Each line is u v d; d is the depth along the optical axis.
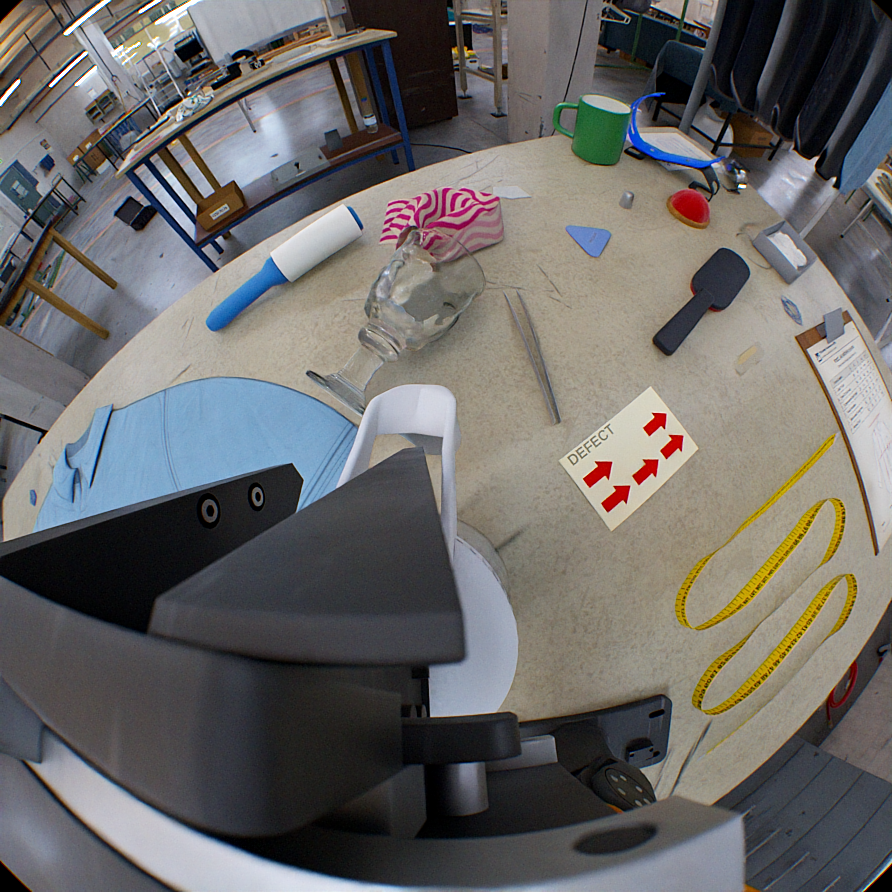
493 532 0.270
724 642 0.218
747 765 0.166
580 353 0.303
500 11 0.968
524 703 0.229
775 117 0.273
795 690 0.182
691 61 0.995
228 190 1.271
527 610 0.250
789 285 0.305
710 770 0.176
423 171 0.401
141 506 0.050
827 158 0.228
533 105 1.244
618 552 0.254
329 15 0.658
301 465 0.296
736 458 0.261
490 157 0.400
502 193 0.369
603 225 0.345
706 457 0.265
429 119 1.728
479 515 0.274
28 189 2.329
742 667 0.206
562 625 0.244
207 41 1.064
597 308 0.314
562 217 0.353
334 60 1.243
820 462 0.244
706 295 0.287
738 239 0.330
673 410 0.280
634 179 0.370
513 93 1.284
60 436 0.364
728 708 0.185
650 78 1.388
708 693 0.206
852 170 0.189
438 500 0.280
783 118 0.260
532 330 0.305
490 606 0.099
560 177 0.376
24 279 0.833
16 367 0.893
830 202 0.673
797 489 0.242
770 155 1.548
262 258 0.384
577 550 0.259
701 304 0.285
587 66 0.979
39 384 1.070
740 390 0.277
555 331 0.311
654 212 0.349
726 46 0.218
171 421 0.328
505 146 0.407
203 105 0.698
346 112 1.658
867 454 0.229
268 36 1.318
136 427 0.334
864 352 0.262
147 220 1.972
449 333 0.320
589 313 0.313
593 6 0.623
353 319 0.336
